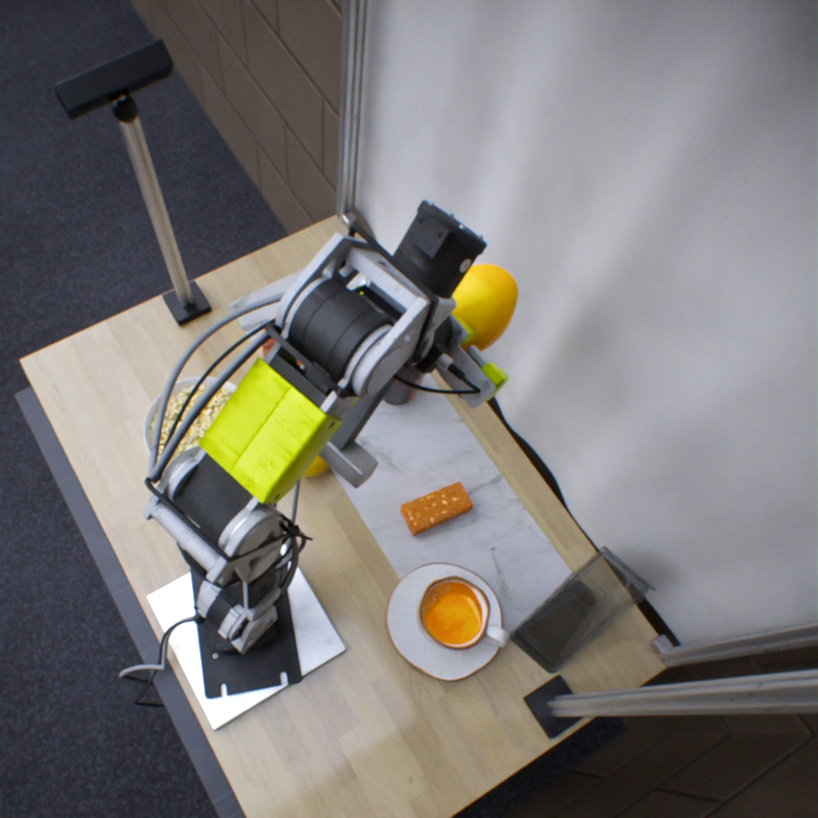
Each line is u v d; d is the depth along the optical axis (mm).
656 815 1011
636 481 734
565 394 792
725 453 599
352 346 385
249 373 419
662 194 526
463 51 646
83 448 910
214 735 791
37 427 921
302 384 411
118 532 871
